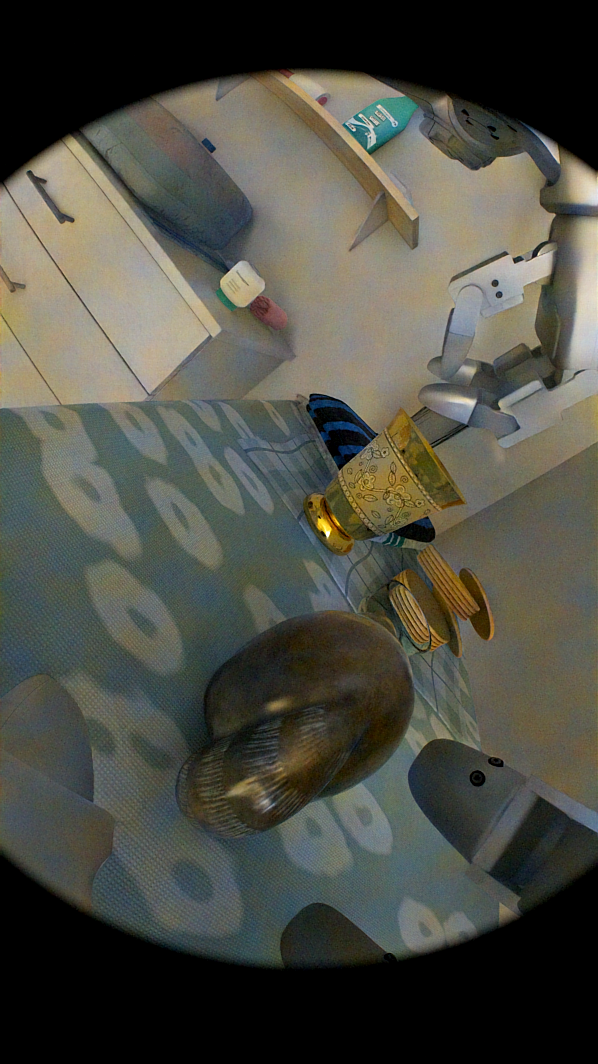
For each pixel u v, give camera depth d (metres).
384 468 0.260
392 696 0.109
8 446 0.122
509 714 0.421
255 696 0.108
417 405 1.008
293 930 0.086
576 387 0.189
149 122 0.584
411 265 0.914
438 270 0.903
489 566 0.752
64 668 0.101
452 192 0.840
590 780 0.295
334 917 0.087
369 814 0.167
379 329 0.977
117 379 0.700
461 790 0.085
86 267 0.651
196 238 0.843
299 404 0.486
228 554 0.192
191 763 0.100
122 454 0.168
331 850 0.137
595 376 0.182
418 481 0.251
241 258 1.003
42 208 0.636
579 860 0.054
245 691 0.111
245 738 0.096
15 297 0.703
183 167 0.629
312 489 0.347
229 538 0.200
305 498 0.306
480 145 0.208
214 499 0.209
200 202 0.737
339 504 0.281
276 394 1.089
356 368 1.018
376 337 0.984
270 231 0.966
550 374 0.209
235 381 0.934
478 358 0.940
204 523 0.190
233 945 0.087
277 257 0.982
